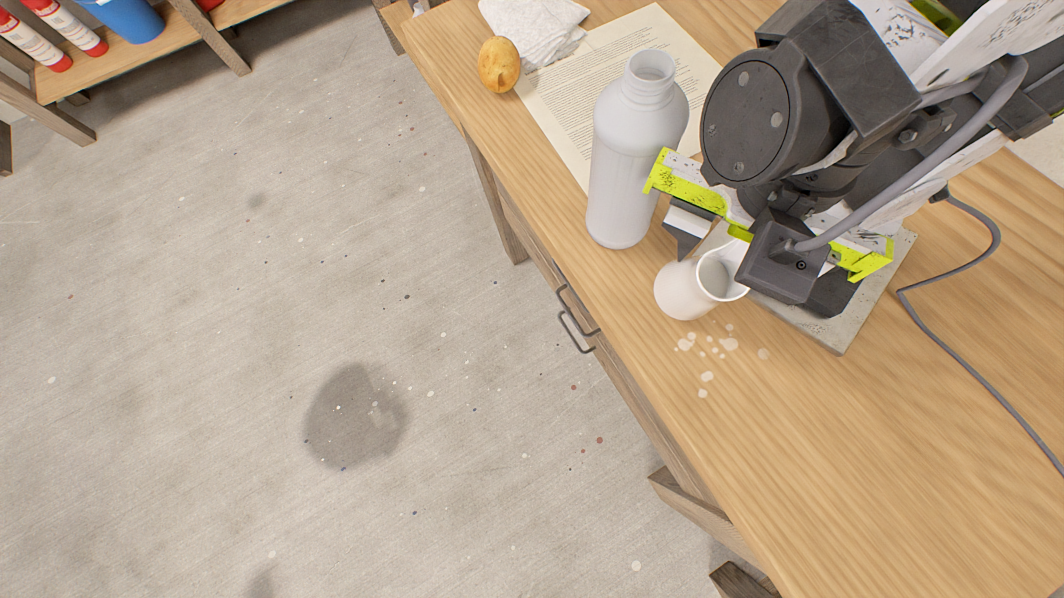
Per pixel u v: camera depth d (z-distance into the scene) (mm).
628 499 1135
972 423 375
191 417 1323
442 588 1090
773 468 374
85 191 1736
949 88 137
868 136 140
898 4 139
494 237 1491
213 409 1327
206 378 1370
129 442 1308
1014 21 121
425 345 1354
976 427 374
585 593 1061
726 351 418
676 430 405
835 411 388
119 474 1272
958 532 345
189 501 1225
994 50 133
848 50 133
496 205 1066
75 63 1719
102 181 1750
